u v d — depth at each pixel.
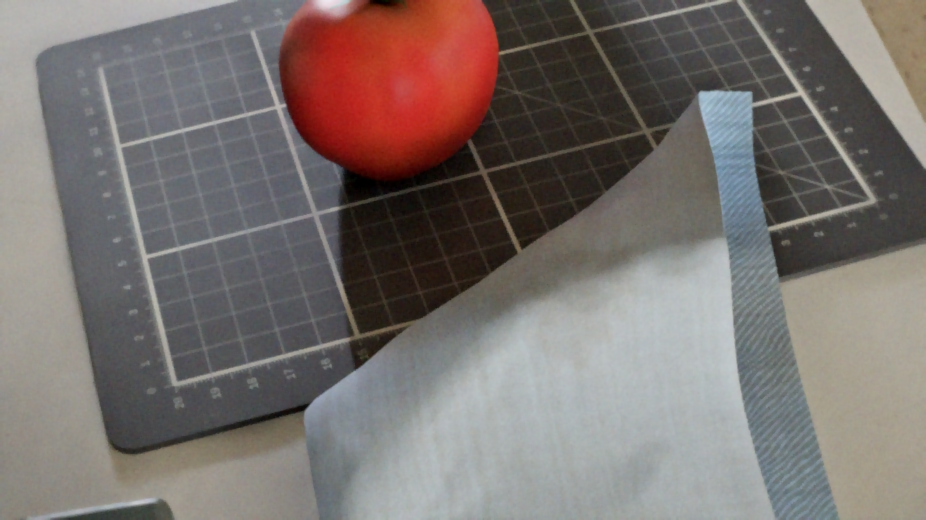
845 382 0.466
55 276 0.512
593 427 0.434
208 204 0.525
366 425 0.431
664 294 0.441
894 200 0.507
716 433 0.439
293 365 0.479
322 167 0.533
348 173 0.530
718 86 0.546
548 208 0.514
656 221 0.460
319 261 0.506
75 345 0.493
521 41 0.567
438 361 0.437
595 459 0.431
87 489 0.458
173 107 0.557
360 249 0.508
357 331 0.486
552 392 0.435
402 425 0.429
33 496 0.457
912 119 0.534
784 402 0.460
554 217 0.512
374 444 0.427
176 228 0.519
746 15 0.570
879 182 0.513
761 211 0.505
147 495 0.455
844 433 0.454
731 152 0.523
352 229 0.514
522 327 0.438
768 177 0.517
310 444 0.436
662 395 0.440
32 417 0.476
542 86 0.552
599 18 0.573
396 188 0.524
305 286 0.499
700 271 0.441
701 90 0.546
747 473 0.435
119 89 0.565
